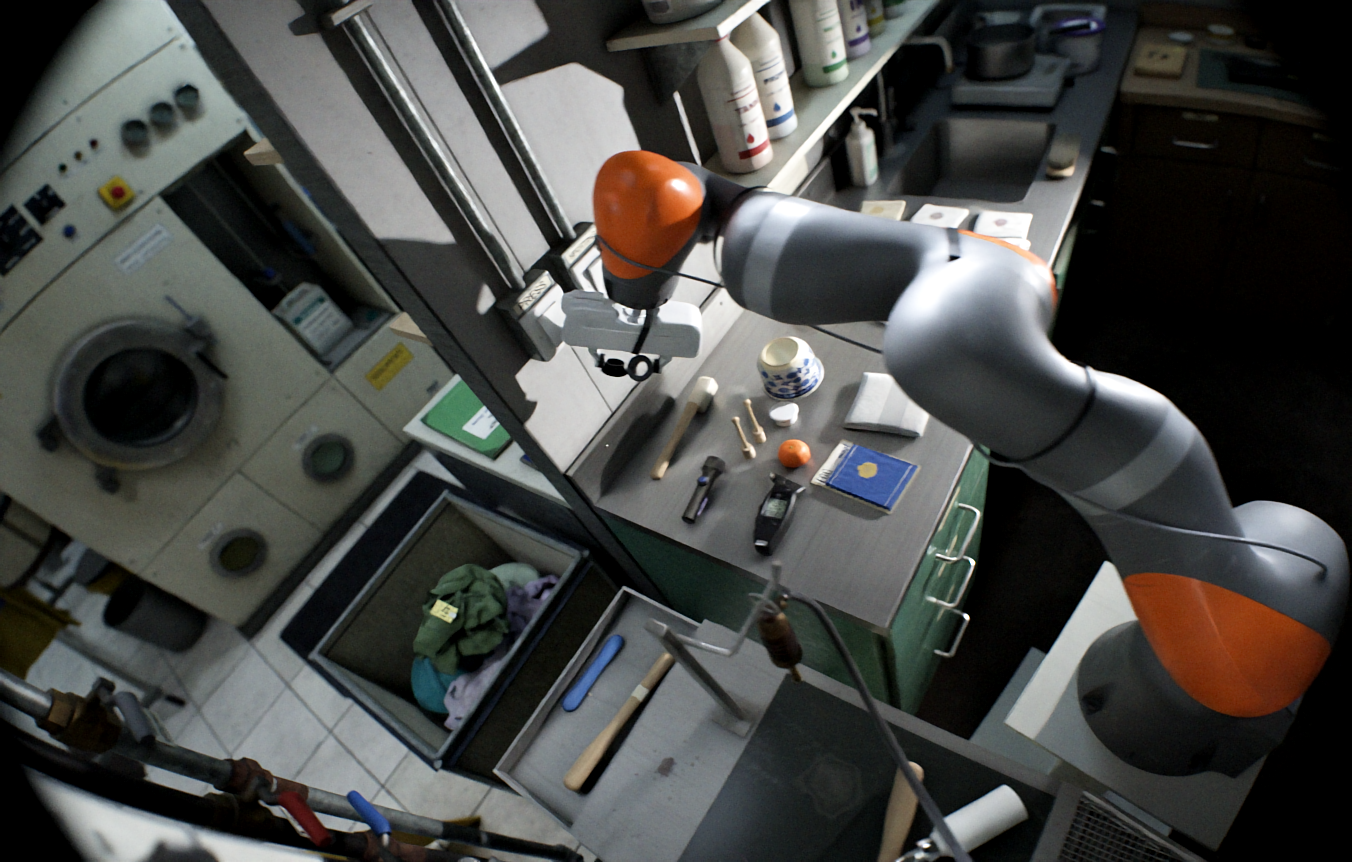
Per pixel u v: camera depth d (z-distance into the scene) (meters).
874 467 1.020
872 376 1.131
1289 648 0.486
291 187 2.147
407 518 2.591
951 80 1.791
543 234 0.922
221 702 2.270
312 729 2.076
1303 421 1.690
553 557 1.580
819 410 1.141
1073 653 0.917
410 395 2.770
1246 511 0.578
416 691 1.598
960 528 1.168
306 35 0.596
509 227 0.872
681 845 0.743
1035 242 1.248
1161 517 0.530
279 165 2.082
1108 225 1.925
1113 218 1.897
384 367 2.634
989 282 0.537
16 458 1.667
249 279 2.456
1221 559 0.508
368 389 2.604
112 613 2.369
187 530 2.161
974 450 1.054
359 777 1.909
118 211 1.734
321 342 2.533
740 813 0.747
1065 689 0.889
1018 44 1.482
